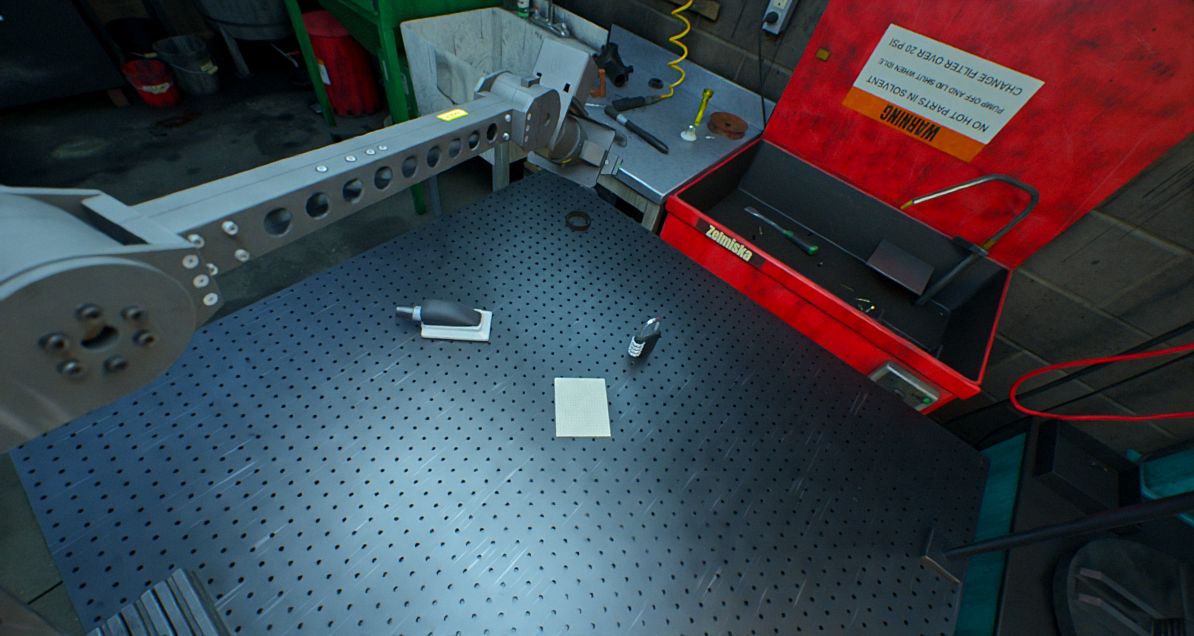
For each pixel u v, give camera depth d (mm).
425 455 686
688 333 927
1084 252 1114
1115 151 945
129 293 177
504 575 602
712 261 1163
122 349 184
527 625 571
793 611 629
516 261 982
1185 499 451
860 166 1278
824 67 1213
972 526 752
